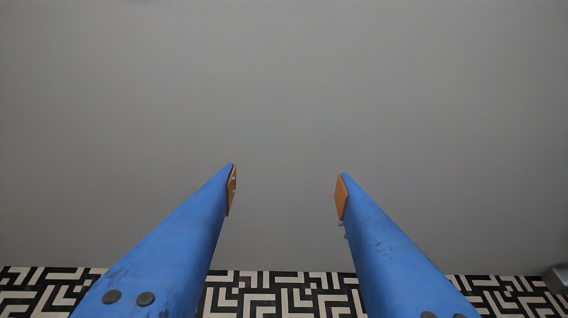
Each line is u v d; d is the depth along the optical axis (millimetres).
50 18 253
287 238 476
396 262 101
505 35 277
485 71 300
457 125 343
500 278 579
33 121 318
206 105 313
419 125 341
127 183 383
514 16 266
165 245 99
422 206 436
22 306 453
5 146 337
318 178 390
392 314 86
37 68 280
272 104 315
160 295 82
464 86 310
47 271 497
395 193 415
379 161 375
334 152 362
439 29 271
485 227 477
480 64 295
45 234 445
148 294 80
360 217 128
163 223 111
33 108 308
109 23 257
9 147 339
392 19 264
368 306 104
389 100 318
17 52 270
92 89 296
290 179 389
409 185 406
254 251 496
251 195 407
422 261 103
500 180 406
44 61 276
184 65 284
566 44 285
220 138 342
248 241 477
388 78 301
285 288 518
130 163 361
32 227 433
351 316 494
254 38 270
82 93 299
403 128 343
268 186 396
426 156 372
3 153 344
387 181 399
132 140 339
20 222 425
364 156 368
